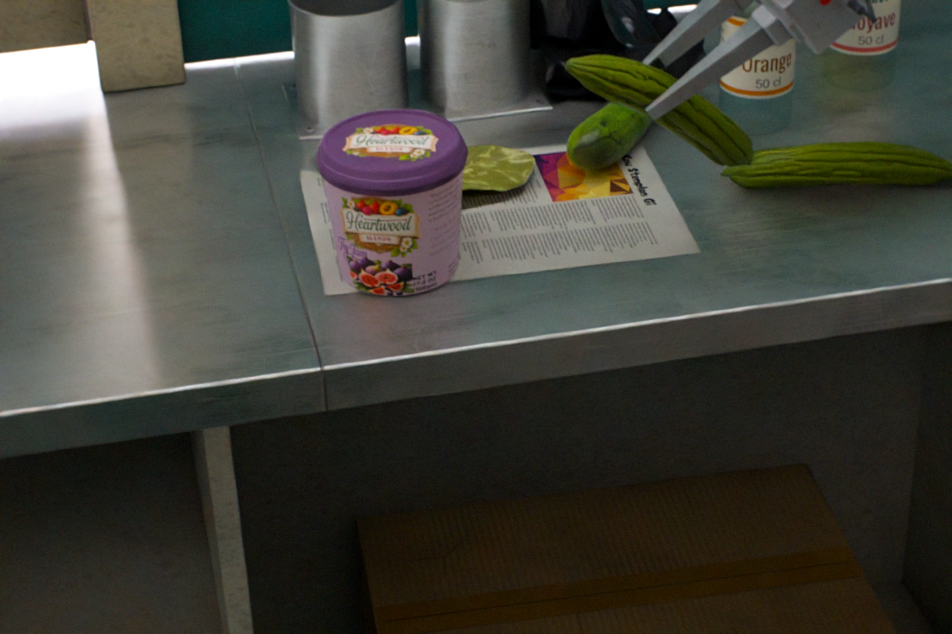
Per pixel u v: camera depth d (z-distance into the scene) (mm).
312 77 1784
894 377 2336
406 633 1998
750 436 2337
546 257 1595
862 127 1774
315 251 1616
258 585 2298
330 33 1751
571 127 1792
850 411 2349
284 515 2254
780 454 2360
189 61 1921
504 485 2298
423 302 1544
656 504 2167
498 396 2231
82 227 1663
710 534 2119
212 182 1724
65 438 1453
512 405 2242
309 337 1506
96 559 1957
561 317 1519
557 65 1868
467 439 2253
